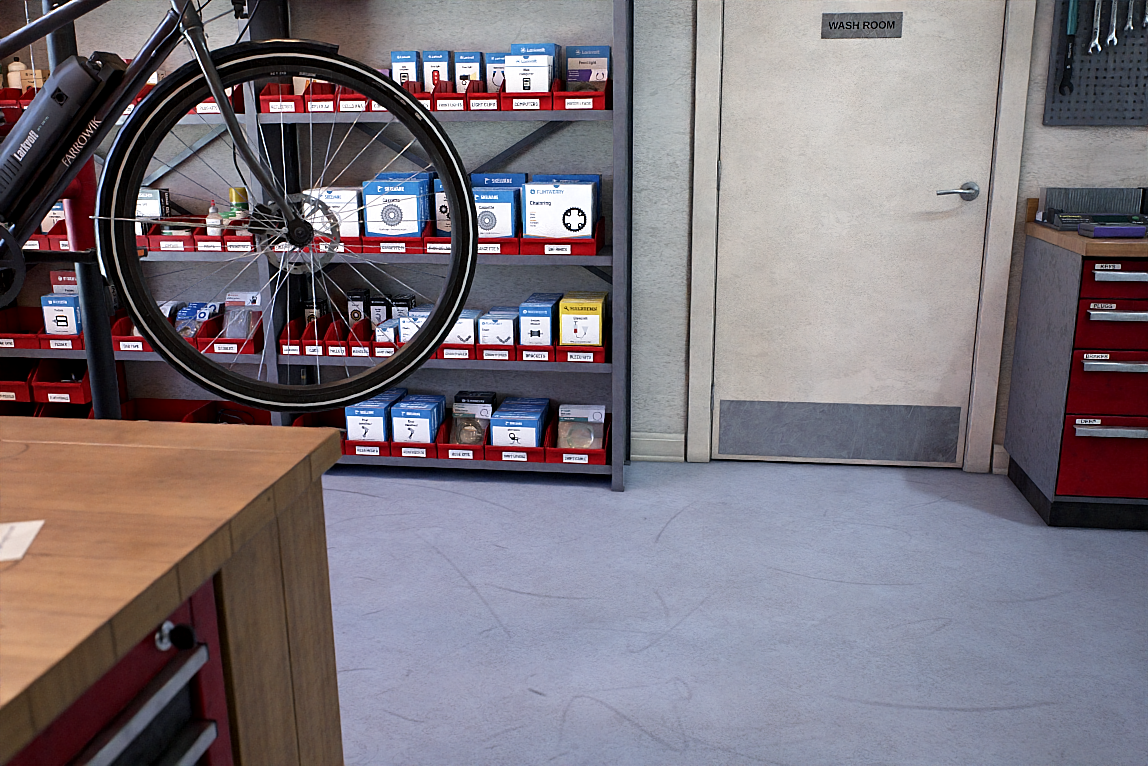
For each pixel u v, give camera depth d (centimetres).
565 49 345.2
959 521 317.9
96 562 86.9
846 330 356.8
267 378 391.5
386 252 336.6
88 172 237.5
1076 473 302.6
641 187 353.6
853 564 287.8
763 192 348.6
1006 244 340.1
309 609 121.9
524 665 235.7
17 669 69.7
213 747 98.8
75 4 185.8
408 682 228.8
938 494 340.9
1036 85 327.9
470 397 367.3
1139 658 235.9
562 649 242.7
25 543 90.7
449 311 202.9
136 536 92.3
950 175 338.8
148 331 187.7
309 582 121.7
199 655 92.8
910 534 308.3
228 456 114.4
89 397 370.7
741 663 235.8
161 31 184.4
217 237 342.4
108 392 250.6
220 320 370.4
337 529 315.1
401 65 343.1
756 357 363.6
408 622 256.3
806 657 238.2
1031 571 282.2
